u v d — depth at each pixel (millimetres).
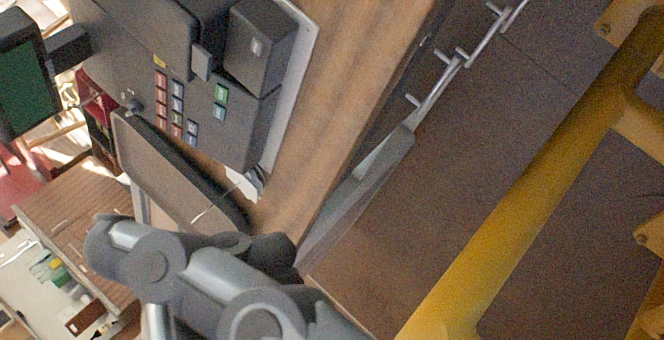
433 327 758
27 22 752
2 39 731
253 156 941
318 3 657
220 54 749
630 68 1118
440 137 2054
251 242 183
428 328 757
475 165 2024
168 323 143
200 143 953
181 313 133
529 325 2425
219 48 735
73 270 4694
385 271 2993
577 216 1854
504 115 1792
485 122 1864
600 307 2056
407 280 2895
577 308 2144
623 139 1564
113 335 5025
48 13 3916
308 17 682
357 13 625
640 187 1625
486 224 886
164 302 133
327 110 780
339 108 759
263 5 691
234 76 769
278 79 768
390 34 612
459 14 846
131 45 818
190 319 131
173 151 1226
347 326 122
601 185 1712
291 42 709
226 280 130
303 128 851
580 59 1500
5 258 5082
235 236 186
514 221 873
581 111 1040
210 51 721
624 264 1849
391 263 2894
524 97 1697
